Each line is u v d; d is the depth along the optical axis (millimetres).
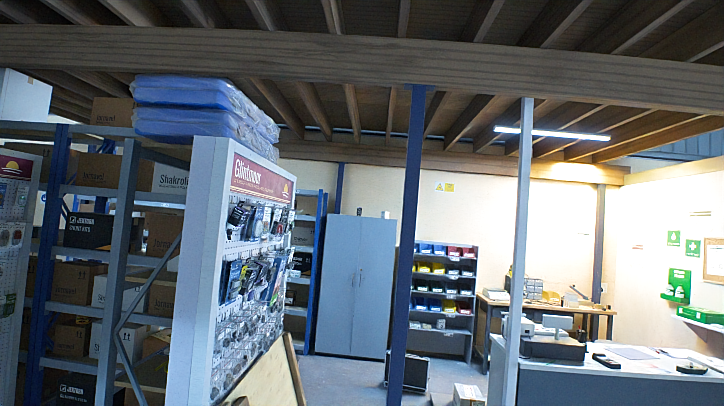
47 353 2622
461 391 3085
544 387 2127
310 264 4593
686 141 4796
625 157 4808
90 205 4574
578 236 4770
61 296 2376
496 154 4906
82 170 2484
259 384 1593
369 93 3573
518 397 2131
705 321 3033
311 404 3125
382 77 2018
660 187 4042
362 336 4258
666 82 1936
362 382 3663
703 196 3450
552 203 4820
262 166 1537
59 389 2372
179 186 2434
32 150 2514
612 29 1949
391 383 1894
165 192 2434
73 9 2068
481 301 4458
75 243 2395
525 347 2244
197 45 2089
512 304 2192
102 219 2401
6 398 2074
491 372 2626
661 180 4034
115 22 2419
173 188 2434
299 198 4998
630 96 1941
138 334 2441
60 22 2429
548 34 1881
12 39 2161
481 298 4385
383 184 4954
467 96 3409
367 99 3753
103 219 2400
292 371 2043
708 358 2354
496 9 1684
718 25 1723
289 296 4471
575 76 1964
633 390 2098
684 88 1928
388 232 4333
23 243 2140
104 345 1279
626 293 4458
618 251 4692
